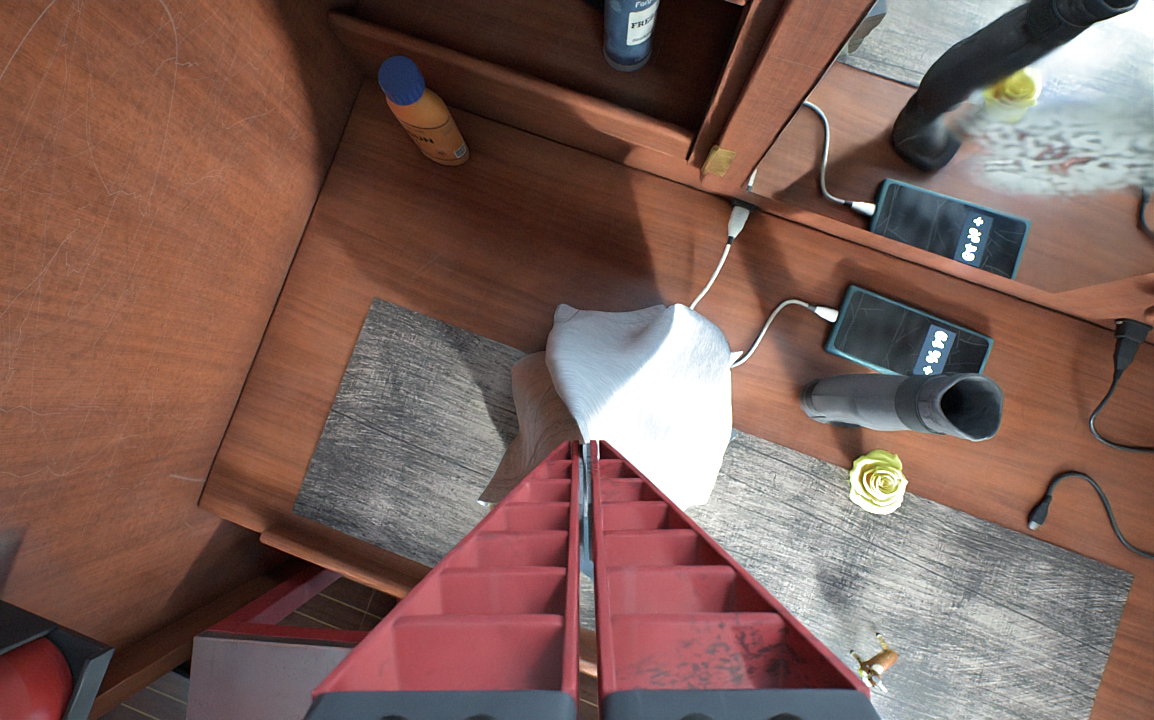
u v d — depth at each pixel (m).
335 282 0.560
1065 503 0.516
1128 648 0.506
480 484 0.540
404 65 0.428
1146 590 0.509
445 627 0.077
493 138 0.561
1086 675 0.505
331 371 0.554
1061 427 0.521
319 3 0.475
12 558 0.380
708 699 0.062
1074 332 0.525
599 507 0.112
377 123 0.568
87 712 0.358
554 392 0.312
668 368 0.451
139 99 0.352
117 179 0.357
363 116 0.569
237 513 0.550
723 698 0.062
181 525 0.543
